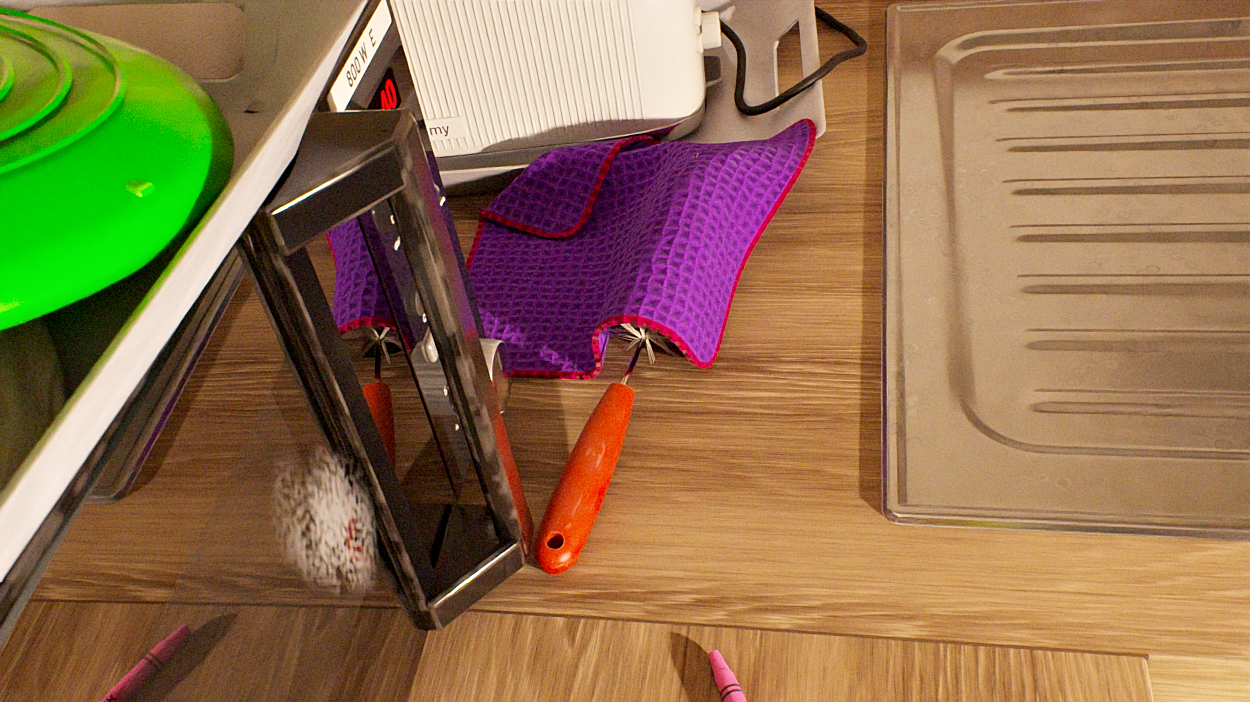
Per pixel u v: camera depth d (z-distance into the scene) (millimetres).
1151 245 687
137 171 316
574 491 581
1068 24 855
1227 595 513
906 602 533
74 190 299
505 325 707
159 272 353
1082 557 537
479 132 798
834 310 678
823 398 630
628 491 603
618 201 757
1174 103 778
